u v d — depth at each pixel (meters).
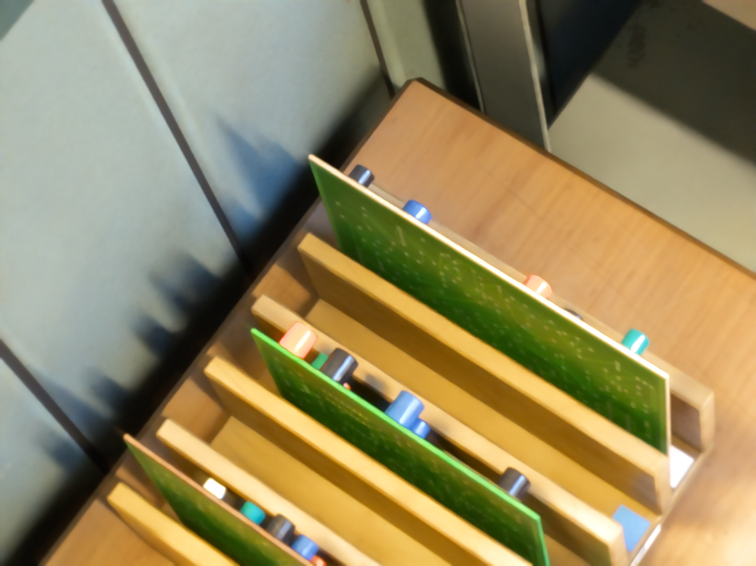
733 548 0.731
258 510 0.688
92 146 0.701
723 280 0.769
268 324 0.733
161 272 0.792
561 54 1.037
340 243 0.751
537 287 0.686
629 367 0.661
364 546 0.741
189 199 0.780
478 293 0.697
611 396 0.696
